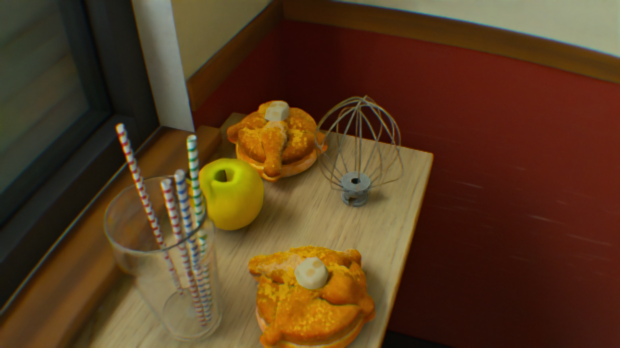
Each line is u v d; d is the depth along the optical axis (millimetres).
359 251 517
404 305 1230
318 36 810
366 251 517
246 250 520
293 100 921
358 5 738
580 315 1025
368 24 754
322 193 583
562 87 705
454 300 1146
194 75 583
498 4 661
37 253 463
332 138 662
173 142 613
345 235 534
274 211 563
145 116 603
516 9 655
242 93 738
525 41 674
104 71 546
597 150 749
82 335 439
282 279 426
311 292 411
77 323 424
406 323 1283
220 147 652
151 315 459
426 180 599
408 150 640
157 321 454
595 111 706
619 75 643
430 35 728
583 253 904
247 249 522
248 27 685
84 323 434
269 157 571
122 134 346
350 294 414
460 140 845
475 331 1202
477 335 1211
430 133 859
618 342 1039
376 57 797
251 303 471
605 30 617
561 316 1050
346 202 565
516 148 811
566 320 1053
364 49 795
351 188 549
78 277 455
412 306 1221
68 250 481
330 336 406
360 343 436
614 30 611
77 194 509
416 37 739
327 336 404
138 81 571
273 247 523
